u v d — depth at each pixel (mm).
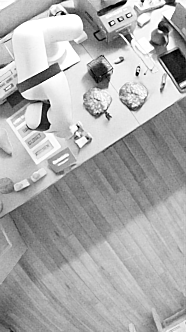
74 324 1865
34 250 1860
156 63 1079
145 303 1860
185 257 1852
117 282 1859
